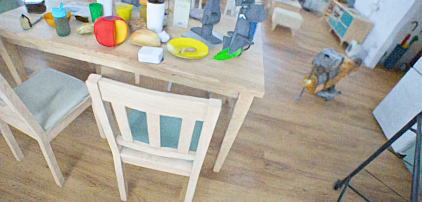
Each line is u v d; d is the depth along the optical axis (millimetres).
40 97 1012
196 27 1189
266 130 1789
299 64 2845
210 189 1312
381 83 3003
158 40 953
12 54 1060
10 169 1118
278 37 3442
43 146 908
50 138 945
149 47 910
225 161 1490
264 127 1812
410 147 1746
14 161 1158
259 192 1352
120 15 1127
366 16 3660
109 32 856
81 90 1110
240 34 844
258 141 1682
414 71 1796
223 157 1283
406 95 1832
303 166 1571
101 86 596
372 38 3383
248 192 1340
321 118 2051
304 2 5696
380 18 3257
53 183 1124
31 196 1041
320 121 2013
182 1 1118
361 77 2992
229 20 1445
